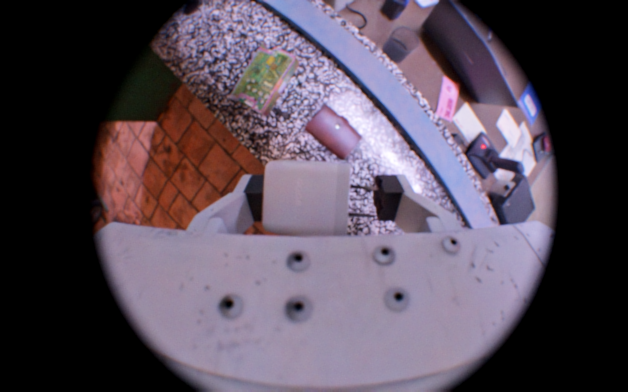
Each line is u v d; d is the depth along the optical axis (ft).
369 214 0.300
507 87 1.074
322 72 1.235
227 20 1.102
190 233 0.179
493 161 1.749
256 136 1.345
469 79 1.593
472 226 1.418
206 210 0.242
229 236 0.179
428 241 0.170
